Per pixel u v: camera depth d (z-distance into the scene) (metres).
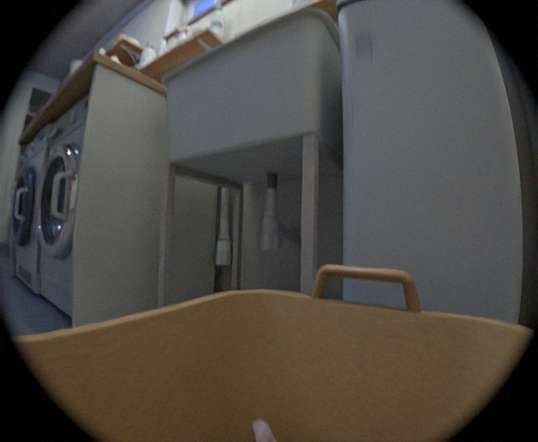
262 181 1.041
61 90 0.841
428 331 0.267
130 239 0.812
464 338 0.245
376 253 0.440
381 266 0.434
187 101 0.734
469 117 0.374
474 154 0.369
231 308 0.357
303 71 0.537
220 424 0.301
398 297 0.415
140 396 0.225
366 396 0.283
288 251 1.048
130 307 0.801
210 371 0.306
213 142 0.674
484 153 0.361
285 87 0.558
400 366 0.273
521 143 0.650
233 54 0.641
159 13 1.812
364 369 0.292
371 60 0.466
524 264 0.630
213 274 1.140
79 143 0.845
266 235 0.829
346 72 0.496
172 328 0.273
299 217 1.033
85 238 0.689
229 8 1.369
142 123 0.850
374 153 0.454
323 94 0.560
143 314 0.255
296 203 1.045
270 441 0.257
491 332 0.226
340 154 0.692
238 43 0.631
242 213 1.100
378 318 0.298
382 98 0.452
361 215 0.459
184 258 1.003
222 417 0.306
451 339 0.253
